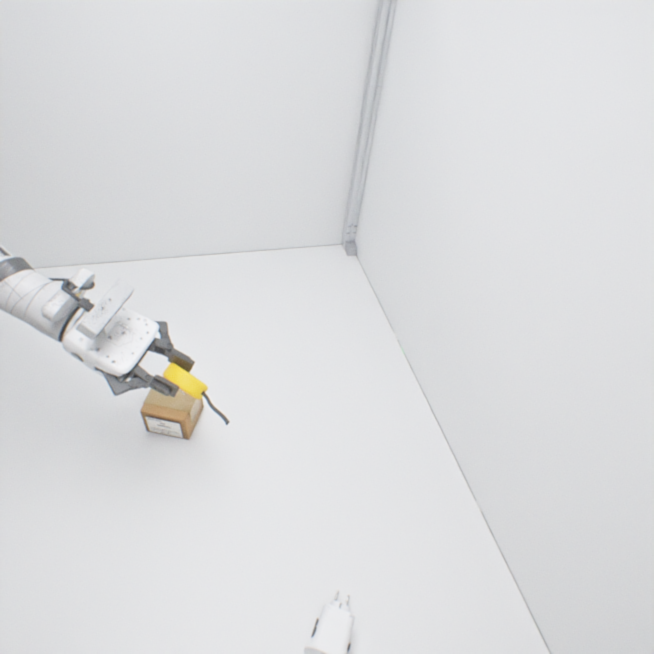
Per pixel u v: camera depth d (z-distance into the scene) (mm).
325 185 1207
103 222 1124
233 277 1214
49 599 679
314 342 1082
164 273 1199
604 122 496
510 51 622
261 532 774
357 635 685
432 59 812
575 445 593
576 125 532
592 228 528
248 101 1008
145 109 967
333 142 1126
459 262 807
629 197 478
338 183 1212
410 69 893
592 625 602
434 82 815
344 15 935
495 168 682
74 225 1111
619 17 465
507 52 628
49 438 853
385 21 941
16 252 1123
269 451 878
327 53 978
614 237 501
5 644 638
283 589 718
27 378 939
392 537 788
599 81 496
